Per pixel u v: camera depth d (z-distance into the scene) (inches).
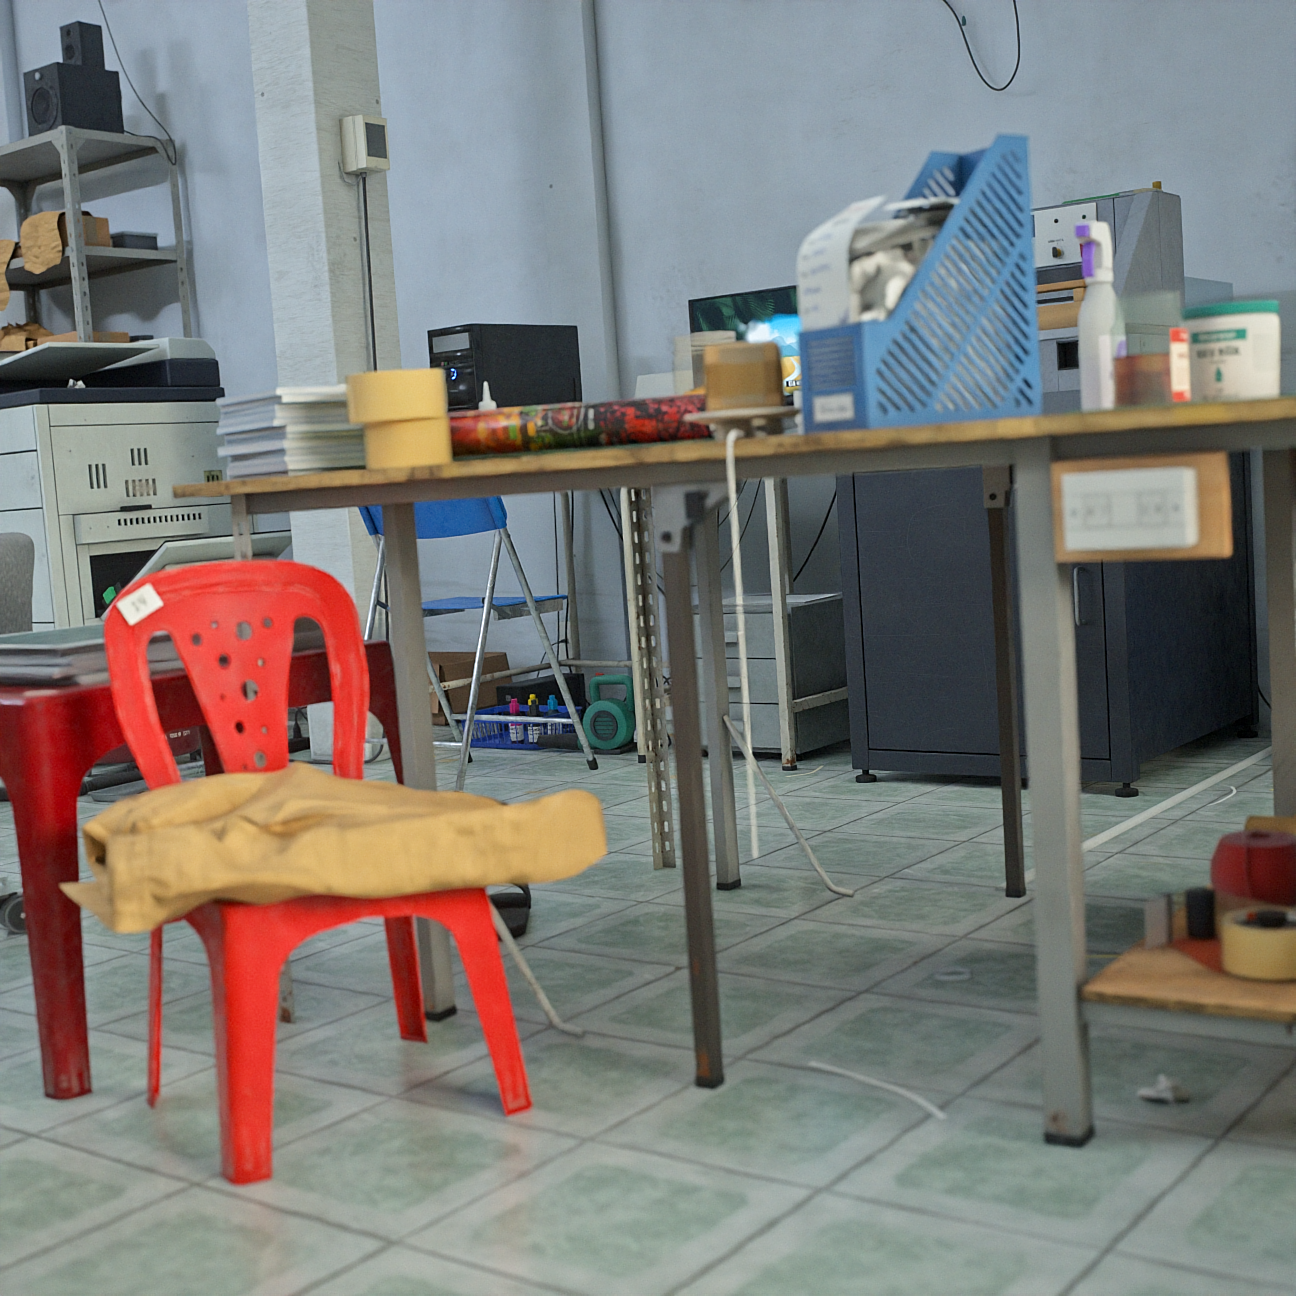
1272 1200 65.53
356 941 113.65
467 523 164.65
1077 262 148.31
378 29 227.38
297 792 79.56
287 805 77.26
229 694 87.68
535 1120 79.48
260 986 74.65
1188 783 146.49
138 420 202.54
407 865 75.13
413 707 93.45
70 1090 86.28
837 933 107.62
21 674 92.67
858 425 72.35
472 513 163.90
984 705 148.97
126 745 186.41
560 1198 70.58
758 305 180.76
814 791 154.79
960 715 150.44
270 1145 74.57
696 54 199.01
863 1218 66.71
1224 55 164.20
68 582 195.31
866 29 185.99
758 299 180.67
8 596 122.53
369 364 187.66
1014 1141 73.13
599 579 213.67
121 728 90.00
